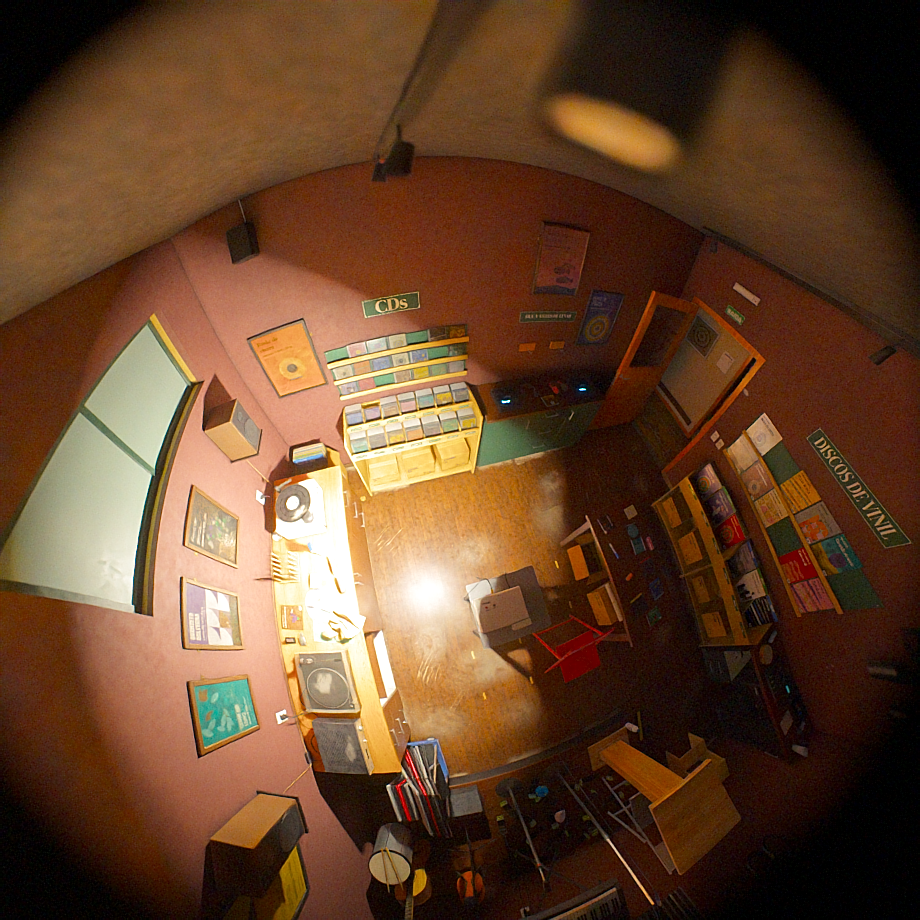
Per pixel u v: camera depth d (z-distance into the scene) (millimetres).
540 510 2803
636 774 689
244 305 1339
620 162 53
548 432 2756
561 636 2072
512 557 2555
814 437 720
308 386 2083
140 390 797
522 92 137
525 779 1128
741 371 1860
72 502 373
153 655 464
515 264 1577
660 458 3055
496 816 905
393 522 2814
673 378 3254
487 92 149
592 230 1312
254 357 1698
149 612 561
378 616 2142
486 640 1411
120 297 503
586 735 1361
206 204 495
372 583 2322
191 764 317
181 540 898
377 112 215
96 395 510
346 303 1602
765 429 1204
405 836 669
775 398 1044
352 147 459
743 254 858
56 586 245
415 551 2641
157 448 926
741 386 1412
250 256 977
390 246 1336
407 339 1969
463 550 2626
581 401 2432
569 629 2099
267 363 1773
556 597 2293
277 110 129
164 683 441
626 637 1474
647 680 1588
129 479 698
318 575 1696
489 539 2672
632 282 1720
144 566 664
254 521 1671
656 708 1356
